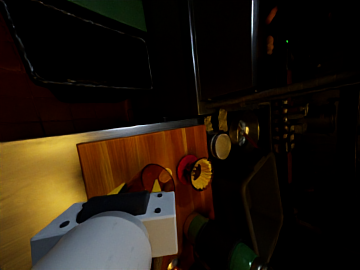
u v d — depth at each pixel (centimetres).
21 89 90.3
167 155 45.0
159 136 42.8
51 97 97.7
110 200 13.6
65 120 102.2
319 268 249.9
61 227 12.4
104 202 13.4
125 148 36.4
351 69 31.4
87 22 60.7
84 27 62.9
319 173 233.9
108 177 34.1
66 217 13.7
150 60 78.5
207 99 58.4
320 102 217.8
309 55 181.8
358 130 187.2
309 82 35.7
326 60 207.9
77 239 8.9
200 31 52.7
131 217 11.9
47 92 96.6
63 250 8.3
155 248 12.8
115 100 109.6
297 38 157.2
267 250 70.9
